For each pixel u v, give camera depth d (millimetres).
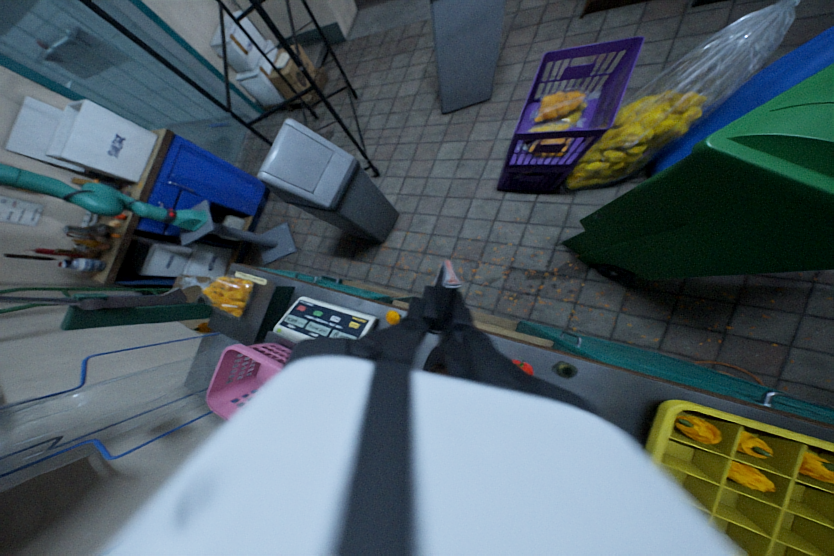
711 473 277
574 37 1215
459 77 1182
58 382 622
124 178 1177
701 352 865
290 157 716
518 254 1151
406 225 1410
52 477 404
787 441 260
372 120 1642
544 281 1091
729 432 274
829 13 879
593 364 355
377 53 1726
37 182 765
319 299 571
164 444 510
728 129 377
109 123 1060
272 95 1855
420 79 1542
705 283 890
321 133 1816
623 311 967
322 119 1837
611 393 343
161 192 1272
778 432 253
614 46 738
